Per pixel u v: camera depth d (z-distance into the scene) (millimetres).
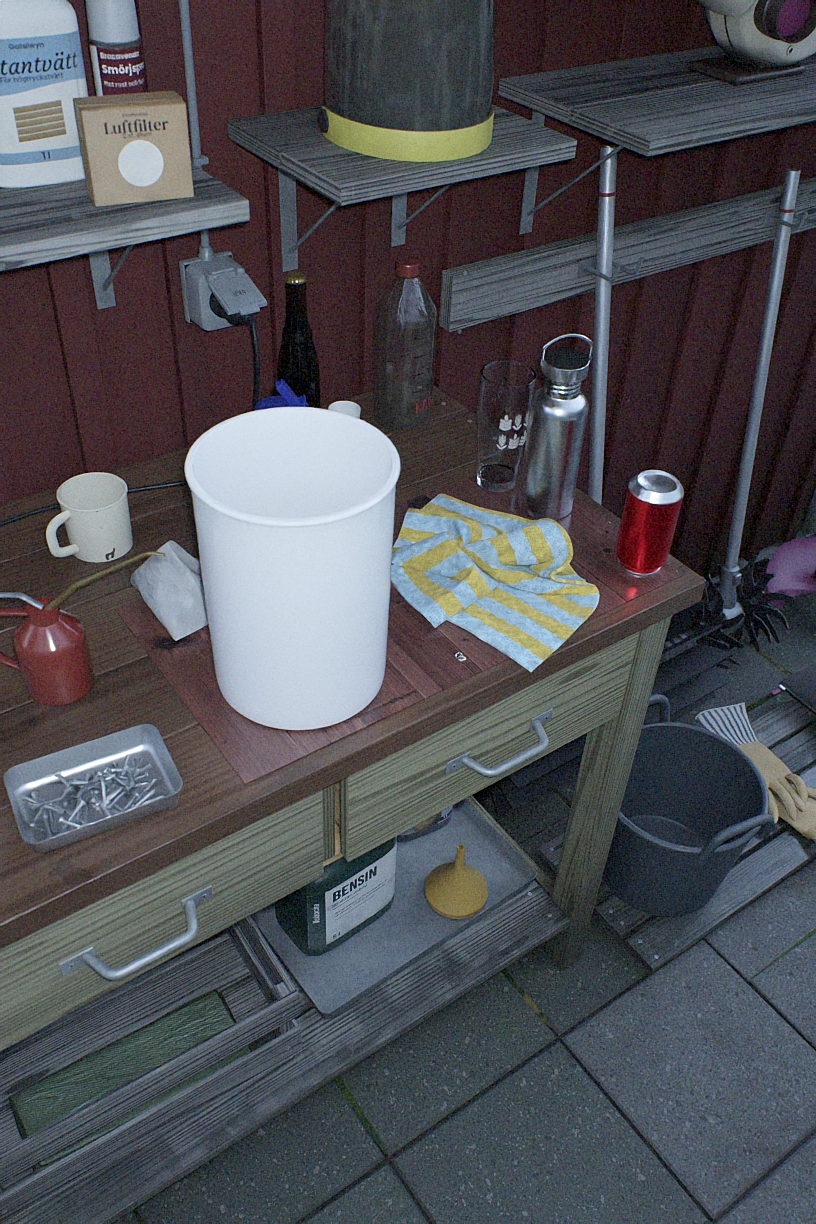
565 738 1371
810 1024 1834
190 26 1221
